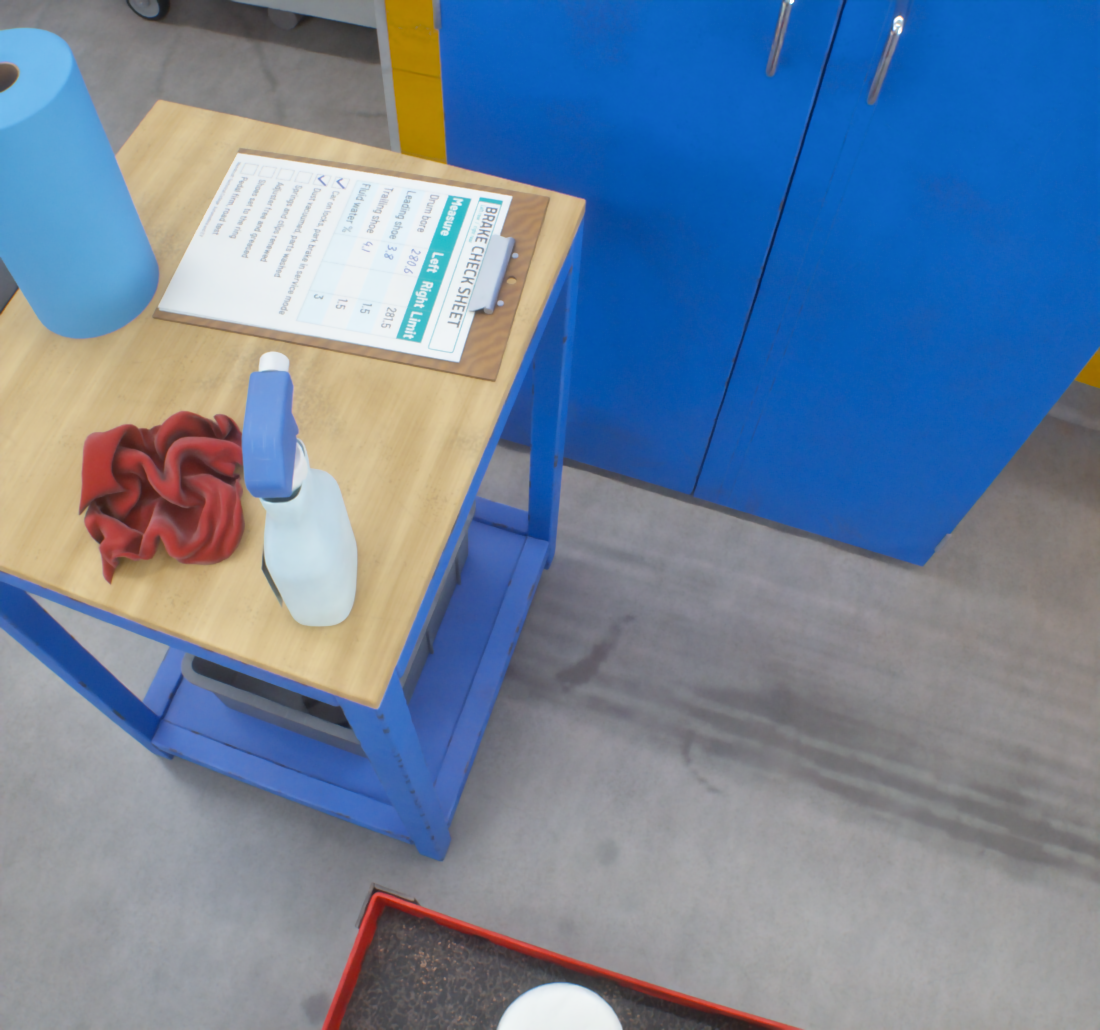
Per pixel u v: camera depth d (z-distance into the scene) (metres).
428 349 0.935
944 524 1.633
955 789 1.615
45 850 1.522
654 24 1.020
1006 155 1.010
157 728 1.493
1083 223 1.047
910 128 1.025
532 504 1.566
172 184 1.031
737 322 1.384
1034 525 1.844
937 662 1.716
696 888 1.537
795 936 1.506
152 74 2.333
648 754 1.632
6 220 0.790
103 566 0.824
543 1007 0.483
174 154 1.051
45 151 0.749
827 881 1.545
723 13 0.982
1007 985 1.472
